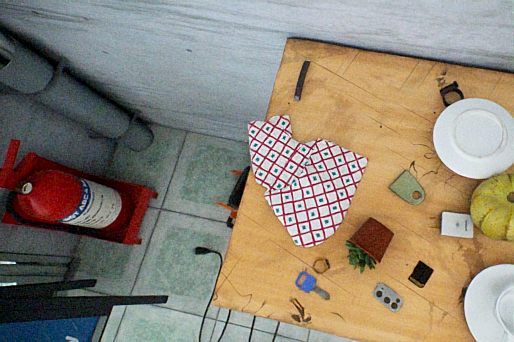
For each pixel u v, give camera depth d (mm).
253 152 672
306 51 728
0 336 912
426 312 602
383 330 599
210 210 1503
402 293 611
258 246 642
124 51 987
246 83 1004
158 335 1400
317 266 628
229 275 633
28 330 969
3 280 1229
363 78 707
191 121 1444
